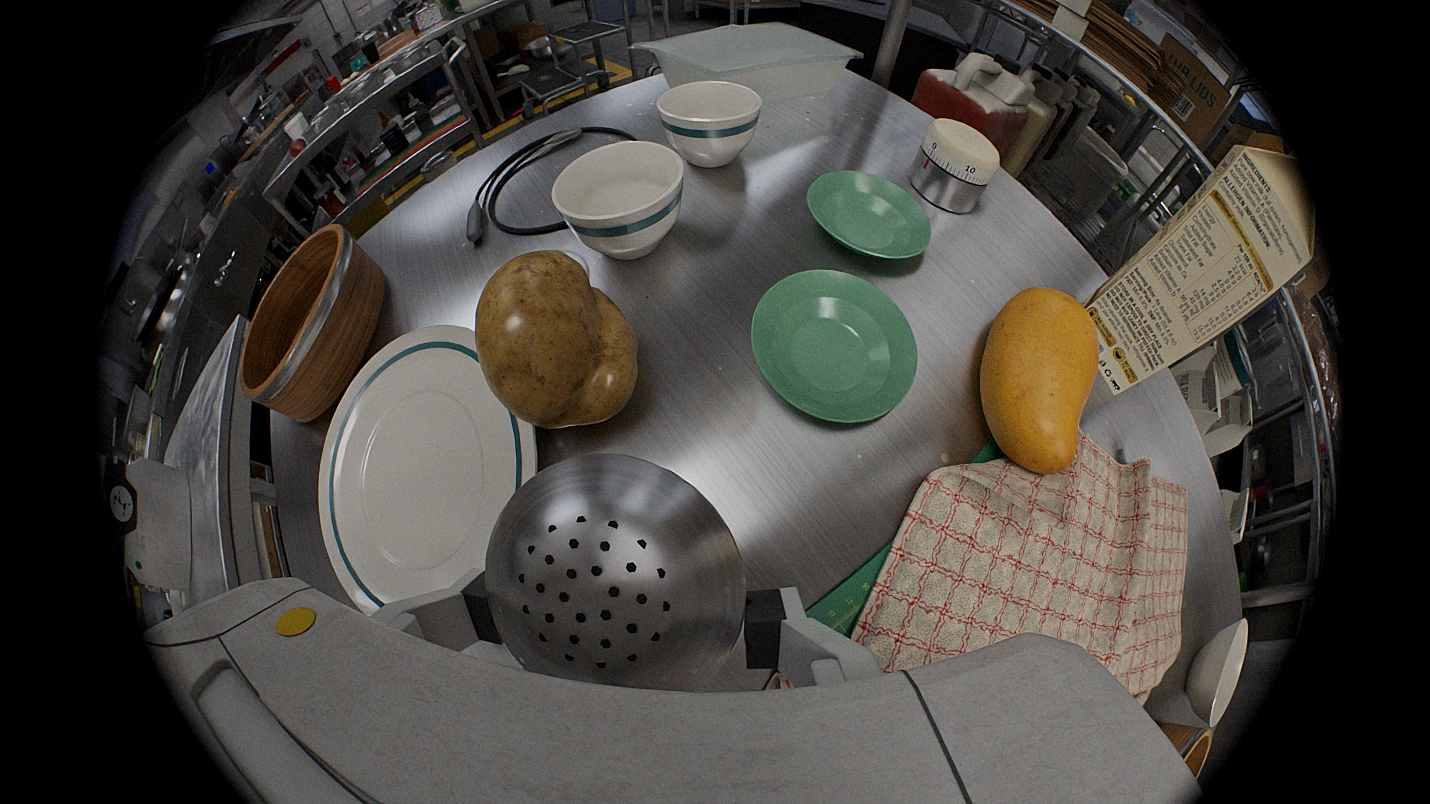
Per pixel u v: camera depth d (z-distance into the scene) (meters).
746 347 0.196
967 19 2.220
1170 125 0.093
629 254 0.200
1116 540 0.145
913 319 0.204
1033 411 0.136
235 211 0.635
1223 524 0.135
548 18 2.108
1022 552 0.151
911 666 0.130
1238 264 0.054
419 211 0.250
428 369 0.183
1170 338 0.125
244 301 0.754
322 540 0.149
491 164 0.267
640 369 0.192
